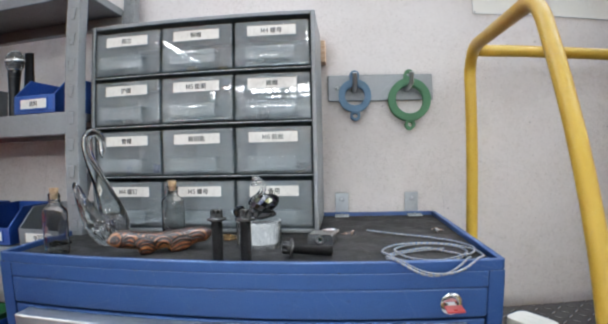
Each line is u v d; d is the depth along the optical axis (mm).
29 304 582
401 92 990
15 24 951
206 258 604
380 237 730
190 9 1030
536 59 967
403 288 535
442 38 984
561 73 464
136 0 990
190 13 1030
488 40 724
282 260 590
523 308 858
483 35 724
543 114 971
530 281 988
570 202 973
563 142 969
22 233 795
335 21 1003
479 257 527
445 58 986
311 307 545
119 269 566
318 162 800
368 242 693
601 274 381
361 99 998
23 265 579
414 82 943
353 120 974
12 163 1087
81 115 776
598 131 960
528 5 525
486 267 526
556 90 467
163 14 1036
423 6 985
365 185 1012
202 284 556
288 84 774
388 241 696
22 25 966
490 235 992
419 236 719
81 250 644
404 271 534
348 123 1010
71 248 656
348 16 1000
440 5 982
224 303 555
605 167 962
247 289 553
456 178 994
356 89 985
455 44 982
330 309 544
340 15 1002
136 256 613
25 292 580
